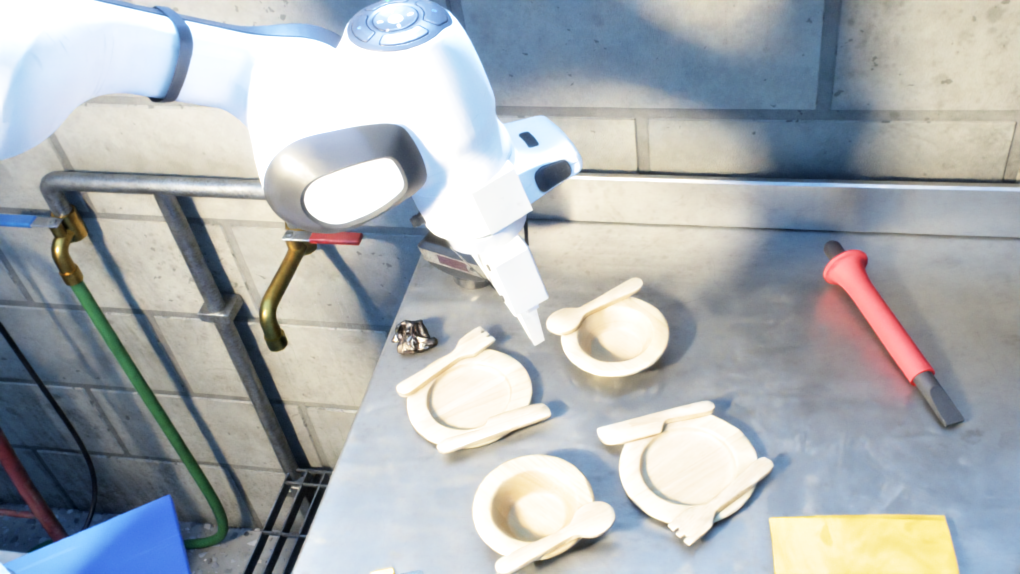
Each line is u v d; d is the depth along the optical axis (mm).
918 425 1066
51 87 678
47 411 2012
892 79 1168
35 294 1767
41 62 667
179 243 1537
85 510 2252
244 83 823
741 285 1231
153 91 803
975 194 1196
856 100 1195
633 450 1073
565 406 1140
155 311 1737
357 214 776
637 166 1322
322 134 744
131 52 772
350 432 1155
